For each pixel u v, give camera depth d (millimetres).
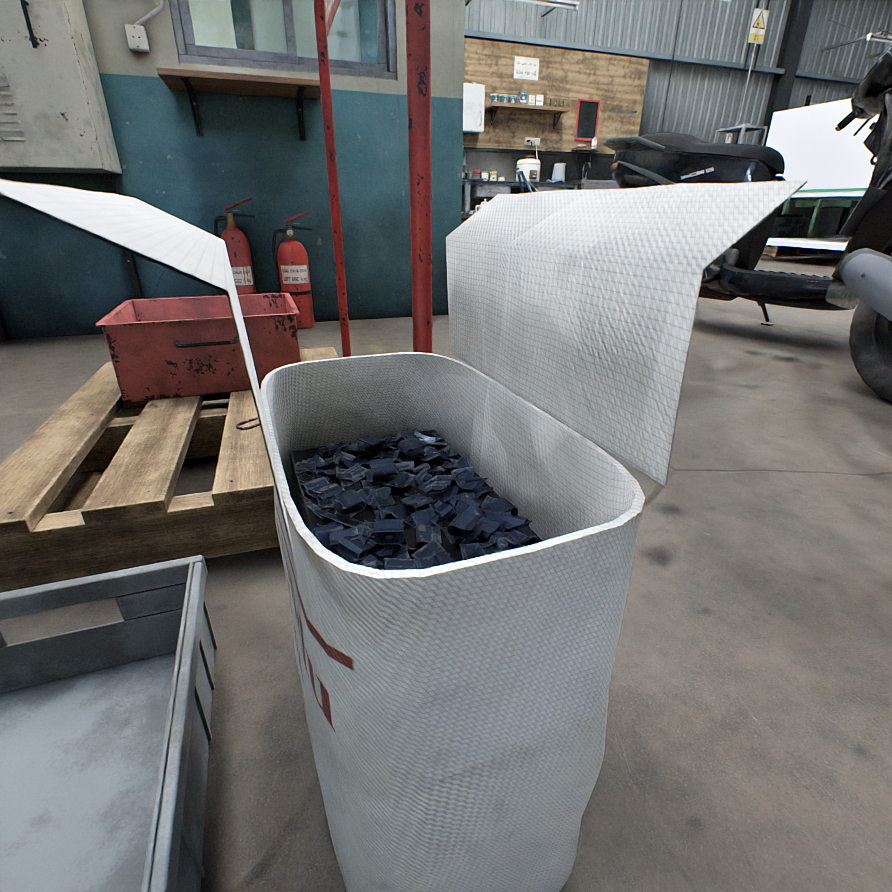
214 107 1977
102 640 568
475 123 5495
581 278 292
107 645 572
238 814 448
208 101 1963
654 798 463
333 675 238
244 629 648
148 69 1869
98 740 504
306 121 2091
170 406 1003
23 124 1635
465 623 218
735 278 2112
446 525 373
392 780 250
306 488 408
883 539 837
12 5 1517
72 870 404
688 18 5983
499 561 209
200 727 481
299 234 2256
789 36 6400
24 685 557
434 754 247
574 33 5654
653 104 6272
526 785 283
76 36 1632
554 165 5848
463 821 272
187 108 1952
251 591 713
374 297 2474
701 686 574
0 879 397
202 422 1017
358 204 2281
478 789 267
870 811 453
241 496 711
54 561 673
